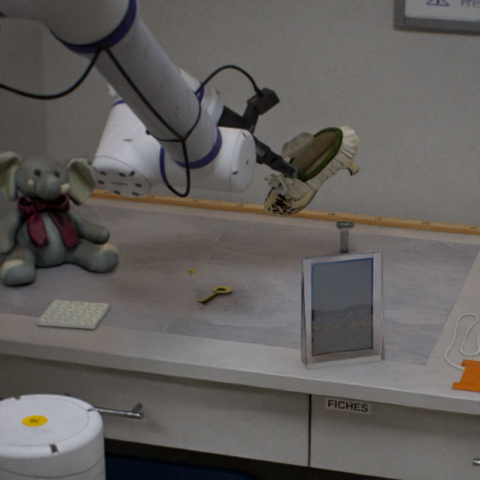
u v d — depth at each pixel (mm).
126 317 2398
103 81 2975
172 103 1959
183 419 2311
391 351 2288
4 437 1615
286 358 2256
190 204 2959
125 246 2727
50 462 1594
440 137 2836
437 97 2806
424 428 2205
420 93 2812
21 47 2890
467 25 2724
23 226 2603
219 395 2277
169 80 1924
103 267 2576
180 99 1972
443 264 2669
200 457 3269
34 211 2586
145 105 1933
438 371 2221
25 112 2943
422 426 2205
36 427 1640
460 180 2859
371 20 2782
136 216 2896
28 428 1637
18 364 2353
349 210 2945
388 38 2787
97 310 2401
